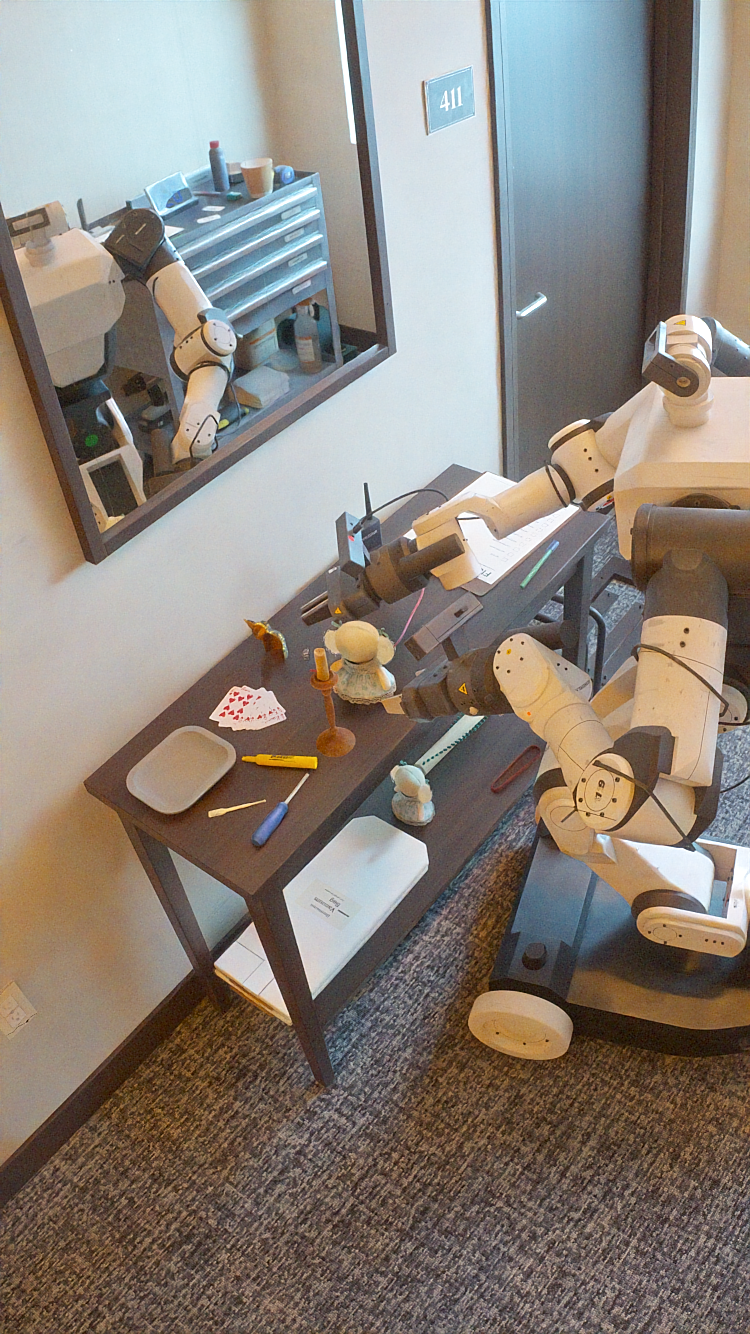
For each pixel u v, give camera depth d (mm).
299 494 1733
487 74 1659
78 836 1611
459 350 1952
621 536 1232
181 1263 1703
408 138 1570
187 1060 2008
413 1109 1894
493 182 1812
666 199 2551
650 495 1148
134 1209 1784
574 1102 1869
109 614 1480
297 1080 1960
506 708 1277
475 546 1848
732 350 1307
